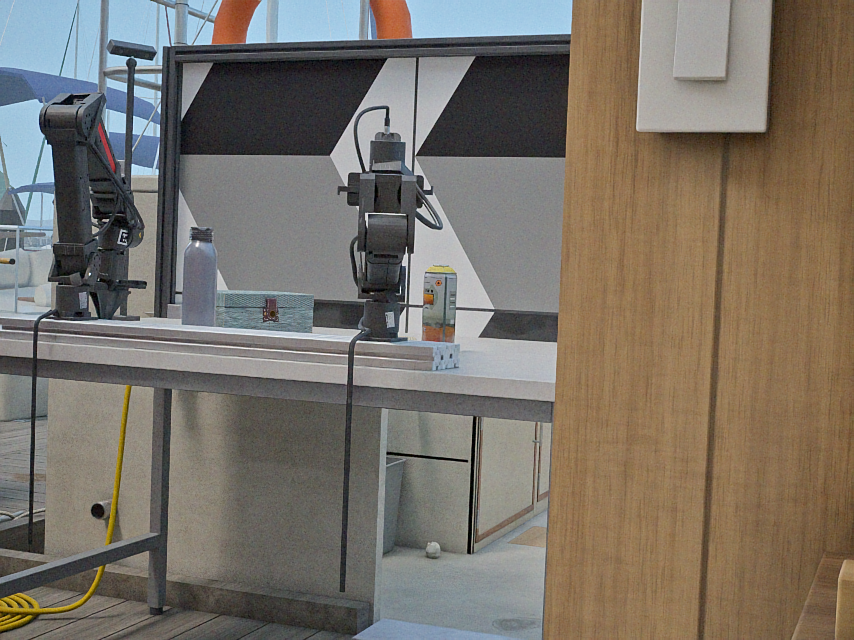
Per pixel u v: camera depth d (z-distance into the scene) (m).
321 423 3.435
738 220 0.786
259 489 3.507
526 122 3.023
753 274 0.784
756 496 0.787
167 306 3.371
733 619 0.794
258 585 3.516
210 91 3.347
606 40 0.812
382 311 2.171
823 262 0.769
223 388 2.253
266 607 3.388
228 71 3.325
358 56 3.142
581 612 0.828
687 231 0.798
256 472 3.509
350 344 2.115
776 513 0.783
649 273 0.807
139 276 3.624
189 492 3.585
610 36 0.811
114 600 3.529
